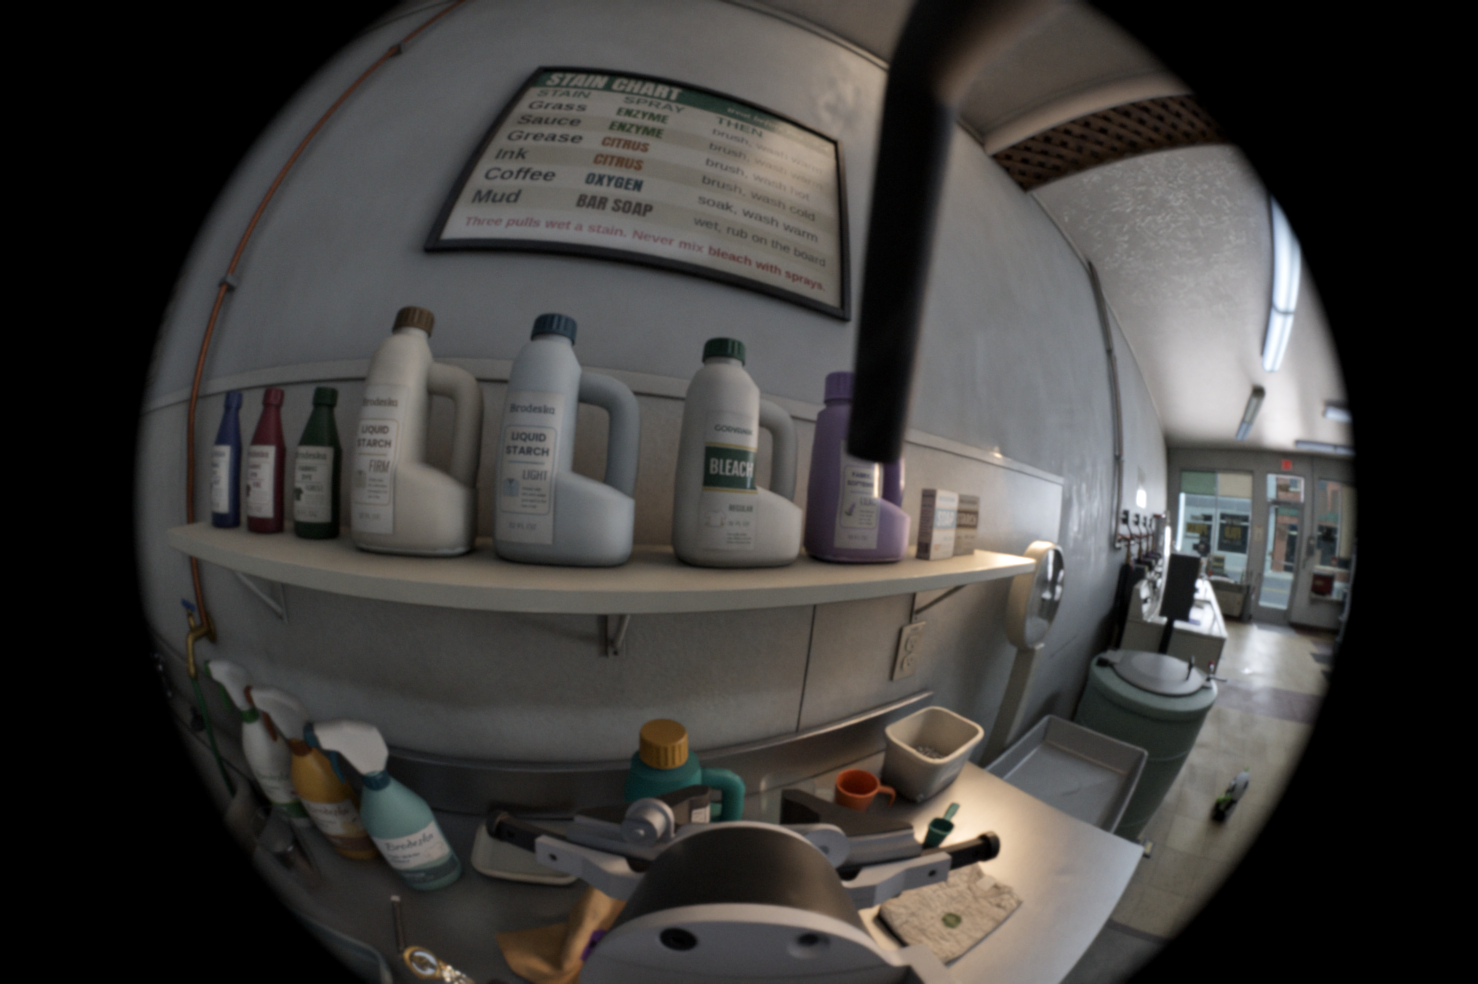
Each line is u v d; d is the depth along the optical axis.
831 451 0.412
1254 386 1.010
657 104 0.381
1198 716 0.429
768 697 0.540
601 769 0.419
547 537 0.276
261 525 0.153
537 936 0.167
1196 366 1.540
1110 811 0.388
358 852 0.132
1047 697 1.140
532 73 0.267
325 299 0.229
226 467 0.112
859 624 0.602
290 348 0.211
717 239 0.452
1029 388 0.831
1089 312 1.214
